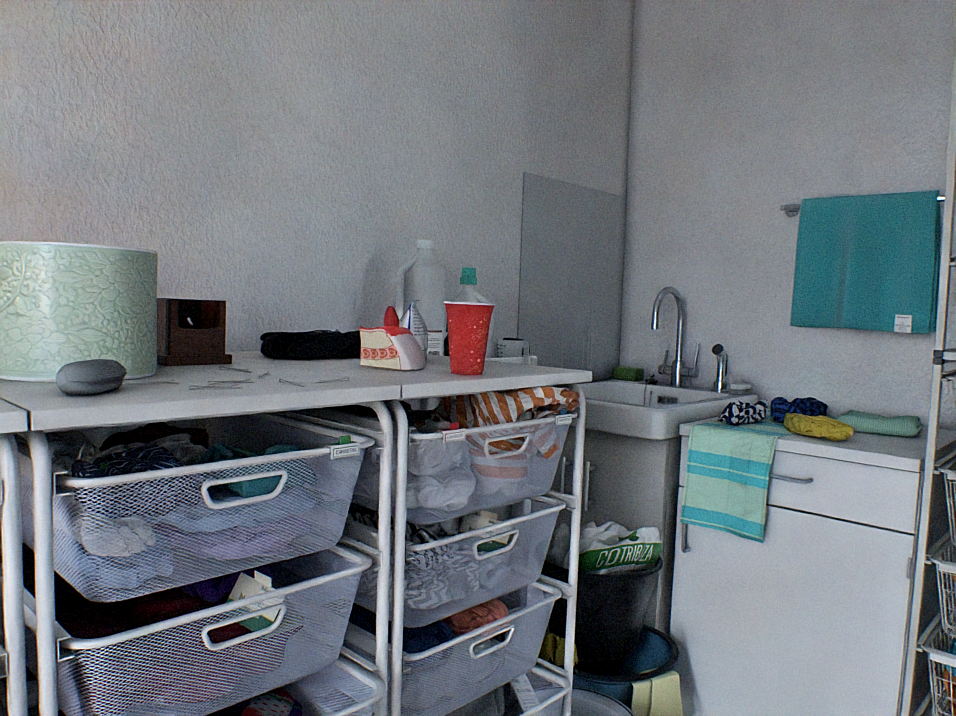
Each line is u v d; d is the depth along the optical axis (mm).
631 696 1644
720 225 2358
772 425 1880
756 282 2281
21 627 638
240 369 1033
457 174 1986
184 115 1430
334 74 1676
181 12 1408
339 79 1687
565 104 2307
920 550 1444
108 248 848
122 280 864
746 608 1761
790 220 2202
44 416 636
